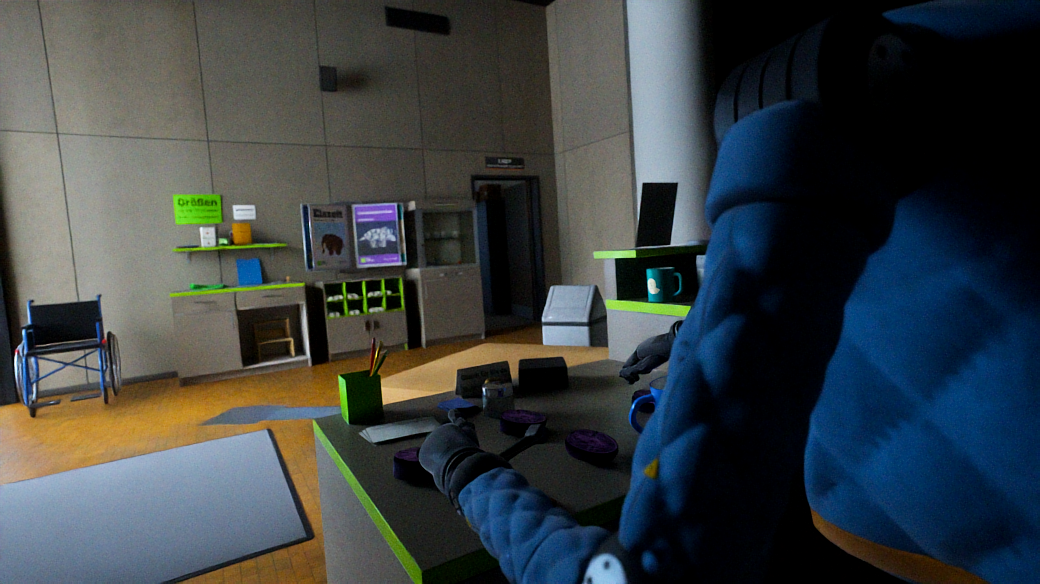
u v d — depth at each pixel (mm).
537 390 1403
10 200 4958
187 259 5649
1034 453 312
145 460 3216
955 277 344
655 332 1543
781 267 295
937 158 348
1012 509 330
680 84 5604
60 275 5141
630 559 290
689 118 5626
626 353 1660
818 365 291
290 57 6124
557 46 7720
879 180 295
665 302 1538
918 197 361
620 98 6689
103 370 4628
